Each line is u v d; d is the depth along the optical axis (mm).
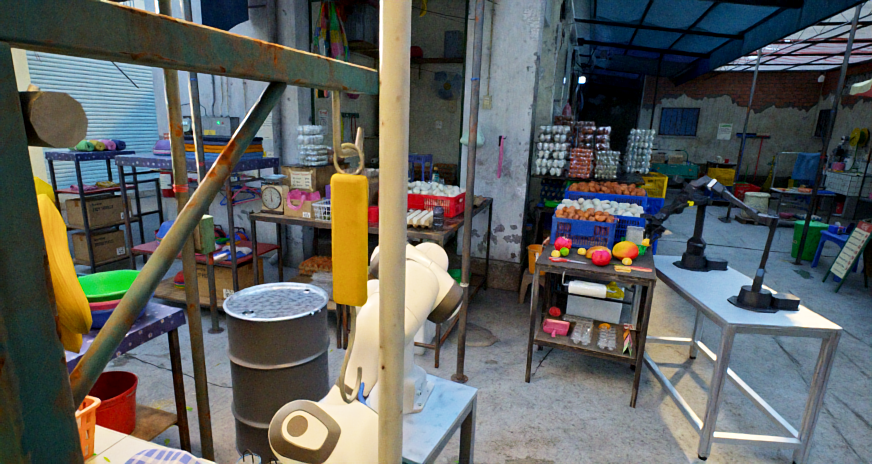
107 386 2076
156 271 272
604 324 3005
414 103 6621
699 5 5767
